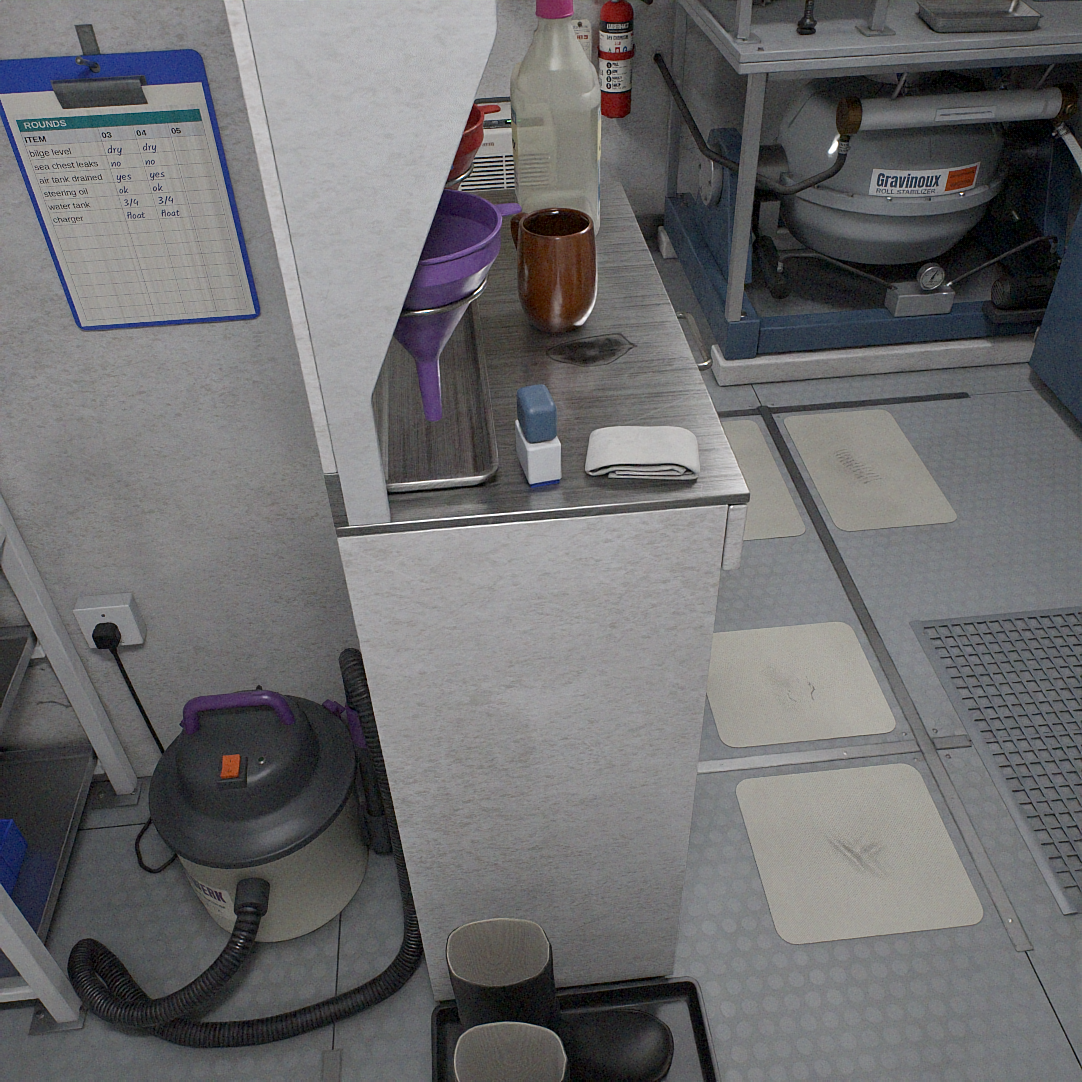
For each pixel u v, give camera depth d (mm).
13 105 1099
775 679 1999
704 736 1900
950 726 1901
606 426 1015
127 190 1168
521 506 921
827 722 1915
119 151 1140
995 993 1519
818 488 2459
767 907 1635
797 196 2849
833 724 1911
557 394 1062
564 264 1092
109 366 1318
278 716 1480
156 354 1314
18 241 1201
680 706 1115
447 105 680
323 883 1563
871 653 2047
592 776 1182
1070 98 2444
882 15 2342
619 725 1126
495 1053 1187
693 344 3003
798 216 2874
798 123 2798
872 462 2532
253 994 1550
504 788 1180
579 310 1133
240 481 1456
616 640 1036
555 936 1414
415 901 1319
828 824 1746
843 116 2444
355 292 761
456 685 1056
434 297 807
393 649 1012
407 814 1194
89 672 1674
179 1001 1402
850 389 2793
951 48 2241
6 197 1167
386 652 1014
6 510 1434
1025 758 1835
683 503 927
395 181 710
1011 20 2321
